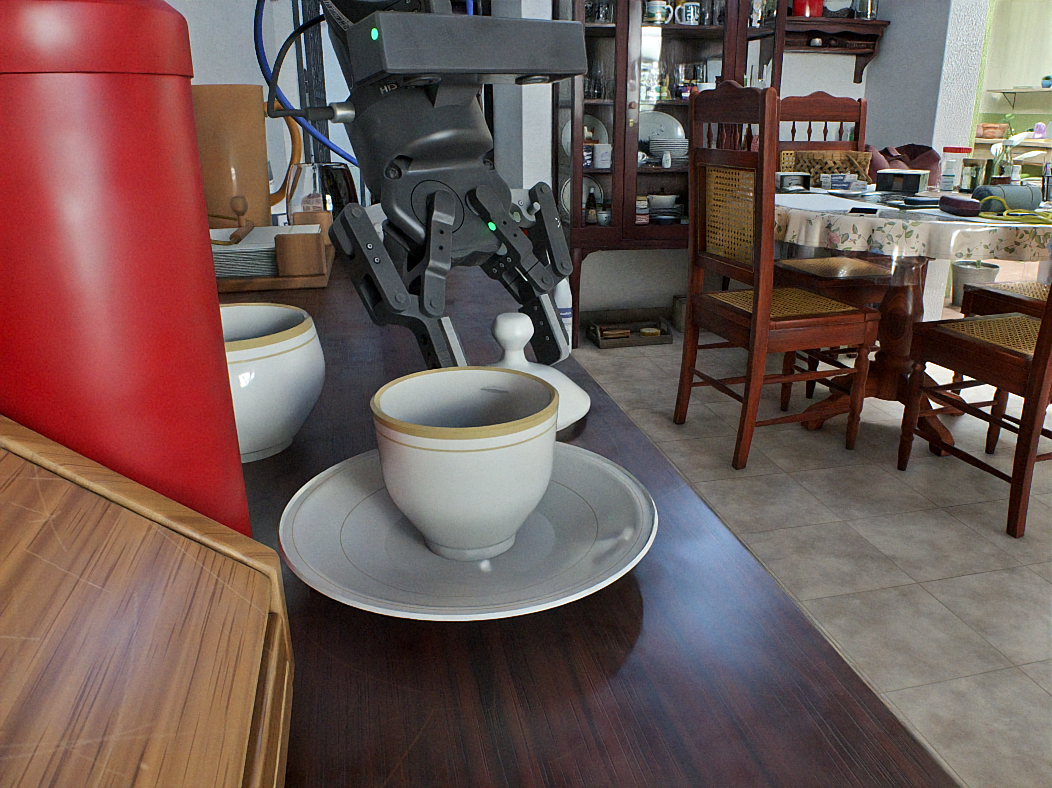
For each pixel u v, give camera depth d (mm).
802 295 2530
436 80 362
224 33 1965
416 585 257
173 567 175
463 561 277
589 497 308
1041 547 1901
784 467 2362
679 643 241
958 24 3271
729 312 2337
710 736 204
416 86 370
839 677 225
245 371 340
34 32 177
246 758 156
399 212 400
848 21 3533
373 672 230
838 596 1724
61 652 135
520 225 462
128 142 199
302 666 232
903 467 2325
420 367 508
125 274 205
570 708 215
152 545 177
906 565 1838
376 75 341
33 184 188
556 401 268
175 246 217
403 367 508
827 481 2268
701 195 2408
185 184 219
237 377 339
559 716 212
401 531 297
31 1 175
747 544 1941
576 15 3100
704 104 2287
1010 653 1524
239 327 413
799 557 1881
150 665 145
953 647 1547
